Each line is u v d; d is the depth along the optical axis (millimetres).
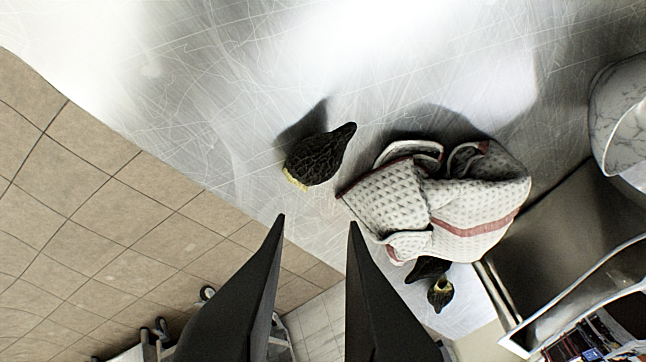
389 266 437
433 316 598
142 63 200
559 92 313
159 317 2027
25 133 1106
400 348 114
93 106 208
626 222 338
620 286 555
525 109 315
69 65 186
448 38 244
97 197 1385
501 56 267
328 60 231
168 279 1849
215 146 251
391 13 221
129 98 211
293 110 249
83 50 184
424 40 240
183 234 1656
